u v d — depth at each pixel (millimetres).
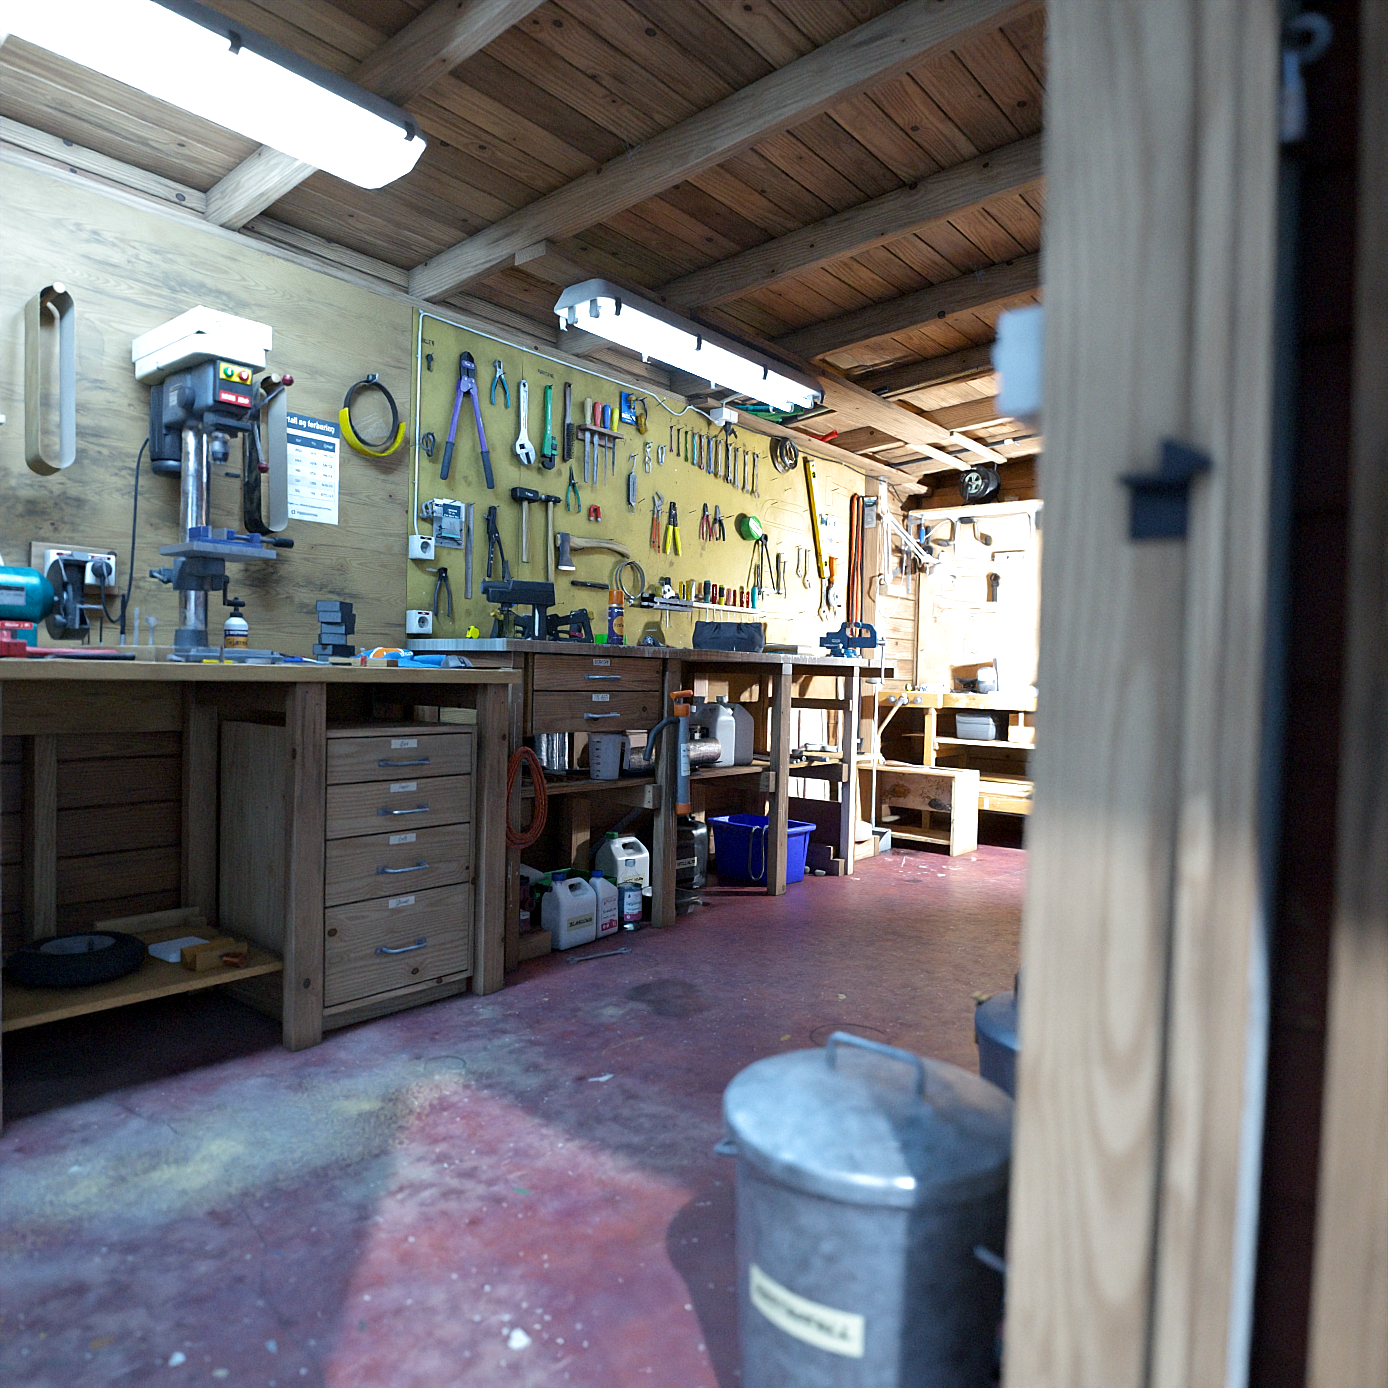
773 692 3877
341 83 1964
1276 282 614
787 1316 959
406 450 3037
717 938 3224
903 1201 895
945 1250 920
